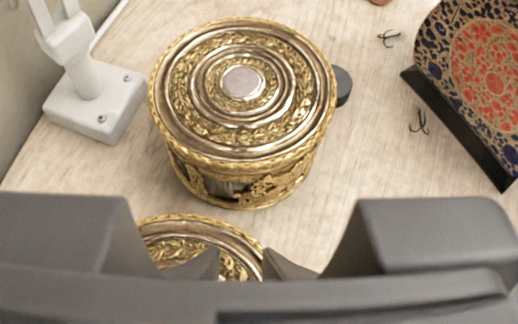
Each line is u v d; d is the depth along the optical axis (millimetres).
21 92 258
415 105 287
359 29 319
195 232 179
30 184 256
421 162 266
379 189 257
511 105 217
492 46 209
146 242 177
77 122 256
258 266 173
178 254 175
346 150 269
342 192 256
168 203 252
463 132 269
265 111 207
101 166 263
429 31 251
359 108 284
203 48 225
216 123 204
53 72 286
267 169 203
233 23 235
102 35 312
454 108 271
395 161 266
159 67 219
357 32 317
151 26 319
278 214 250
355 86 293
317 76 216
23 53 246
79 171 261
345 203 253
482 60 222
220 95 211
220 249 176
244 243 177
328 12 327
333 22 322
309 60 221
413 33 320
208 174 215
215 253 136
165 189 256
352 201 253
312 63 220
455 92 259
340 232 245
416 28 323
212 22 234
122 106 260
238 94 211
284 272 102
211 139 200
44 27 195
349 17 325
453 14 224
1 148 255
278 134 201
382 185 258
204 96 211
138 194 255
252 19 235
